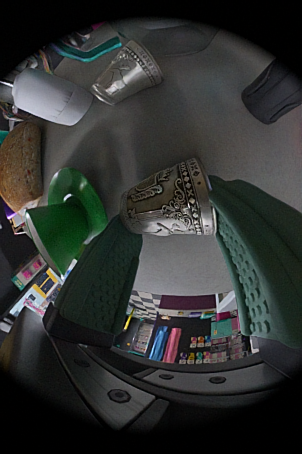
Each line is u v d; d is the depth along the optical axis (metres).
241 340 1.088
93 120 0.055
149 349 0.782
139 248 0.071
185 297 1.426
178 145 0.060
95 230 0.104
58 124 0.054
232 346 1.017
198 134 0.051
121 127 0.059
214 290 0.118
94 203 0.083
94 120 0.055
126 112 0.050
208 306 1.144
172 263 0.109
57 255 0.055
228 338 1.495
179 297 1.450
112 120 0.056
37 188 0.093
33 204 0.097
